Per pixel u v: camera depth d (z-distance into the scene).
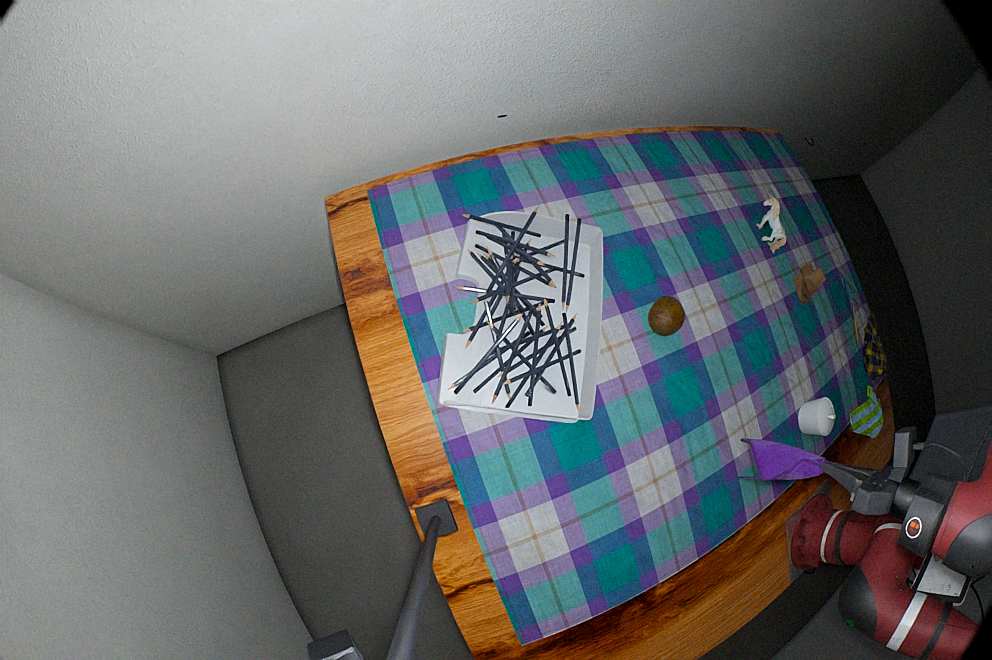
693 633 0.511
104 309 0.623
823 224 0.767
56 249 0.357
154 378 0.845
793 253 0.724
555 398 0.607
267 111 0.454
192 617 0.567
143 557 0.521
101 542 0.404
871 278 1.612
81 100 0.189
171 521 0.695
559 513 0.569
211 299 0.896
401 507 1.206
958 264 0.933
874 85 0.570
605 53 0.561
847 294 0.709
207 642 0.556
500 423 0.599
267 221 0.724
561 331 0.633
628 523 0.568
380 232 0.665
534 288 0.648
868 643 0.512
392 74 0.496
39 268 0.344
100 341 0.621
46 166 0.212
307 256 0.942
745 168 0.776
